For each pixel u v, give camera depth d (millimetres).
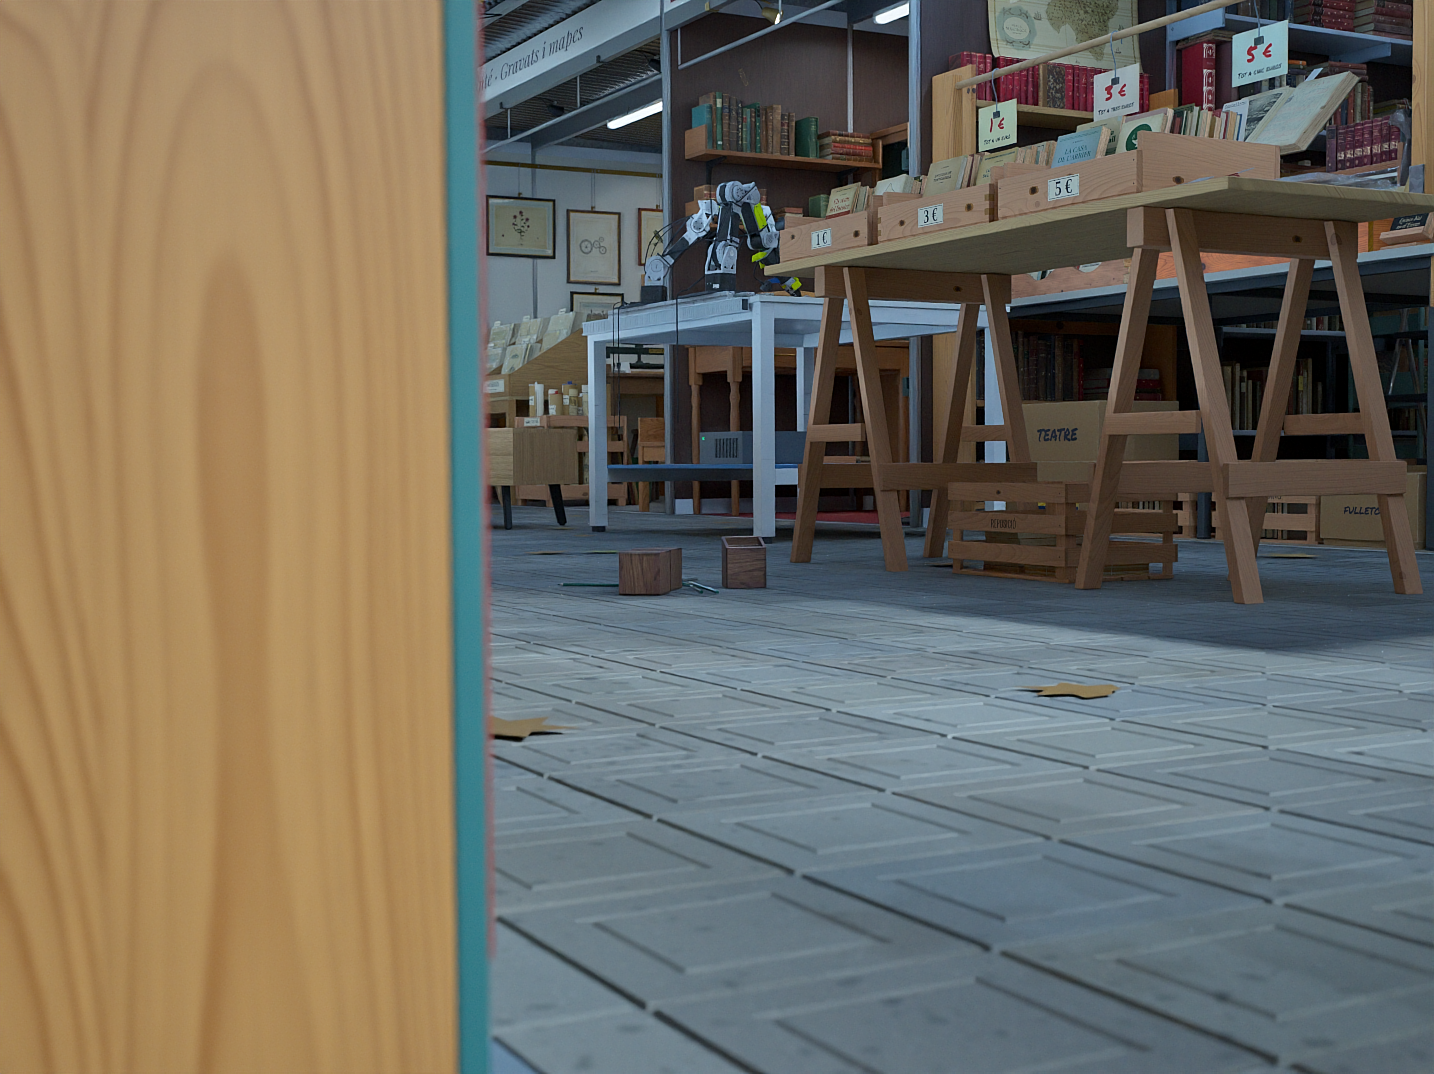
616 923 993
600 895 1054
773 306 5389
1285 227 3372
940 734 1667
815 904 1031
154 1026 548
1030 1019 817
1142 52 7029
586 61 9024
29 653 527
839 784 1411
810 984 874
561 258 12380
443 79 581
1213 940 956
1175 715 1771
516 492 10195
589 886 1077
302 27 557
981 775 1445
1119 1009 831
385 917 581
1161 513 3730
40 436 526
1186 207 3235
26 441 524
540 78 9545
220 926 556
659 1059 766
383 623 577
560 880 1093
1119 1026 806
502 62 10010
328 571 568
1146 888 1069
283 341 558
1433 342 4728
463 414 587
